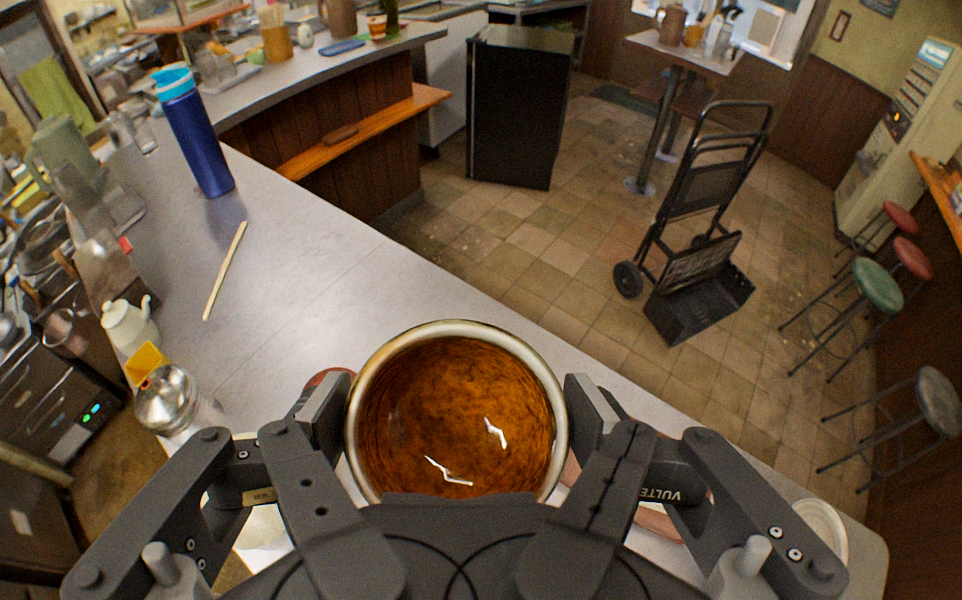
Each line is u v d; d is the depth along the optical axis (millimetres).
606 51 3263
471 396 154
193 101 488
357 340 465
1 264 909
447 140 2537
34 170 536
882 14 1542
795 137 2683
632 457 85
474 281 1792
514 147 2013
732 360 1597
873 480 1202
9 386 743
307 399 115
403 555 57
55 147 524
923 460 966
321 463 71
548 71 1625
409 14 1790
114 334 367
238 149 1064
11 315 772
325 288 510
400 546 59
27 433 838
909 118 1432
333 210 607
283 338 461
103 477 1097
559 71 1613
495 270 1837
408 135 1724
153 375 320
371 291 510
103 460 1138
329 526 55
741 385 1522
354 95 1338
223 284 508
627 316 1714
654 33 1741
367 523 55
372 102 1433
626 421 101
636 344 1629
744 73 2666
